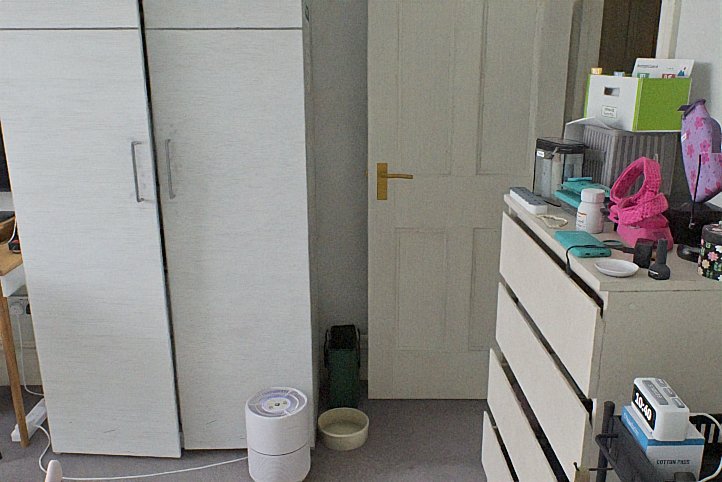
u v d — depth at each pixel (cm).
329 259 292.9
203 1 205.3
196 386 243.0
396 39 246.2
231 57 210.3
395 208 264.6
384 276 272.9
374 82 250.6
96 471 241.5
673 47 168.0
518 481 174.4
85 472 240.9
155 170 223.1
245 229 226.5
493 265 272.6
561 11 242.9
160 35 207.8
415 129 256.9
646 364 115.2
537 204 155.7
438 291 276.0
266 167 220.6
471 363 283.9
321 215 287.1
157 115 214.8
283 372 242.4
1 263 238.6
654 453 97.7
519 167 260.9
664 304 112.1
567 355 127.4
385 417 276.2
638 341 113.9
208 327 236.5
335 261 293.3
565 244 128.9
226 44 209.1
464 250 269.5
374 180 261.4
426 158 260.1
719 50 148.6
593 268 117.3
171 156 218.7
